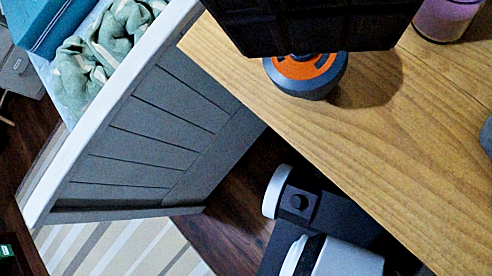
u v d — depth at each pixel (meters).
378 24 0.096
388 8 0.085
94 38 0.697
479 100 0.295
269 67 0.301
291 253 0.462
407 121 0.322
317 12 0.091
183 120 0.708
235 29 0.104
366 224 0.816
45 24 0.849
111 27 0.664
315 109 0.363
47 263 1.481
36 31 0.841
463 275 0.267
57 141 1.627
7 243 1.556
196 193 1.075
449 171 0.295
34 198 0.522
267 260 0.916
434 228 0.289
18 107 1.888
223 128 0.880
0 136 1.818
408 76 0.330
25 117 1.824
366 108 0.341
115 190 0.686
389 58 0.342
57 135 1.638
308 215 0.860
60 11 0.861
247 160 1.189
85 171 0.565
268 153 1.164
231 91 0.410
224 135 0.914
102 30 0.667
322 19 0.093
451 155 0.297
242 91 0.404
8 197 1.742
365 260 0.417
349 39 0.109
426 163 0.305
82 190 0.593
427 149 0.308
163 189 0.865
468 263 0.268
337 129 0.349
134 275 1.261
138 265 1.264
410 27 0.340
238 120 0.916
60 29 0.900
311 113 0.364
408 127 0.320
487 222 0.269
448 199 0.289
